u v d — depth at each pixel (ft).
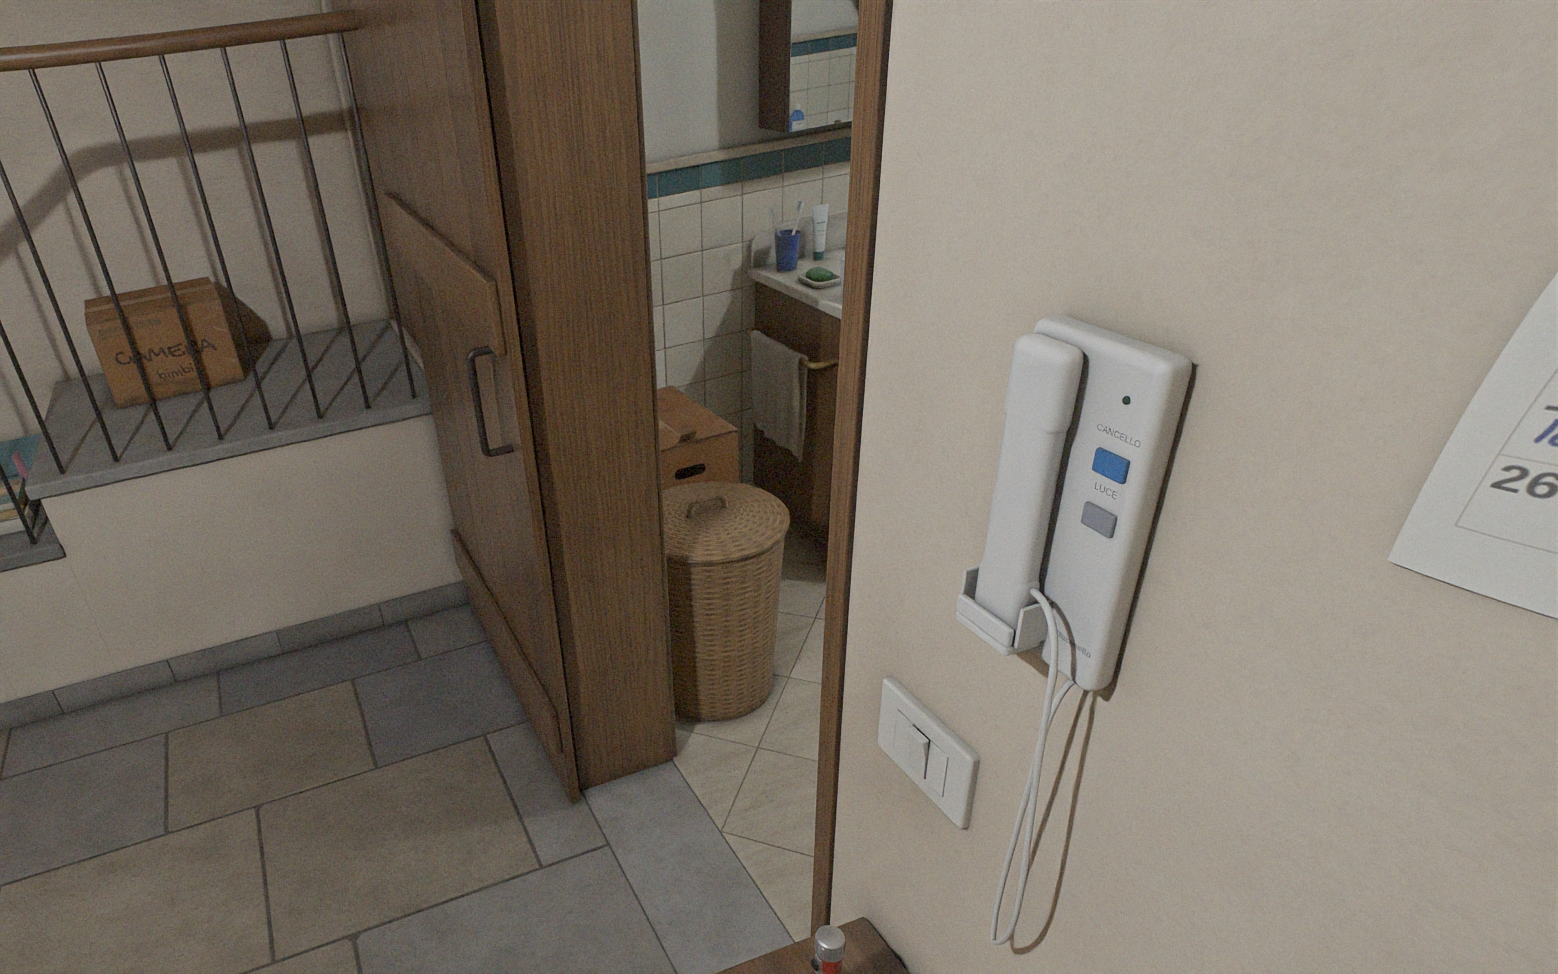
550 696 7.299
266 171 10.364
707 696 8.209
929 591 2.554
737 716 8.365
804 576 10.138
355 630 10.085
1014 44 1.846
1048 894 2.424
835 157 9.563
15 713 9.307
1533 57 1.249
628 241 5.752
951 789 2.659
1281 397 1.540
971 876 2.731
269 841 7.755
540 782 7.980
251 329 11.073
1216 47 1.512
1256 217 1.509
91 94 9.560
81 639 9.192
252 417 9.192
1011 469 1.942
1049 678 1.997
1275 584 1.631
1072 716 2.171
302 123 7.806
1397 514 1.438
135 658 9.463
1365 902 1.653
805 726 8.216
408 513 9.663
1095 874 2.240
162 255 7.933
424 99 5.995
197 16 9.538
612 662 7.291
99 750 8.953
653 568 6.987
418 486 9.556
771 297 9.669
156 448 8.776
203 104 9.895
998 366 2.101
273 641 9.834
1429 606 1.436
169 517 8.901
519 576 7.204
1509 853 1.460
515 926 6.817
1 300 10.144
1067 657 2.032
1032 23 1.798
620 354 6.083
